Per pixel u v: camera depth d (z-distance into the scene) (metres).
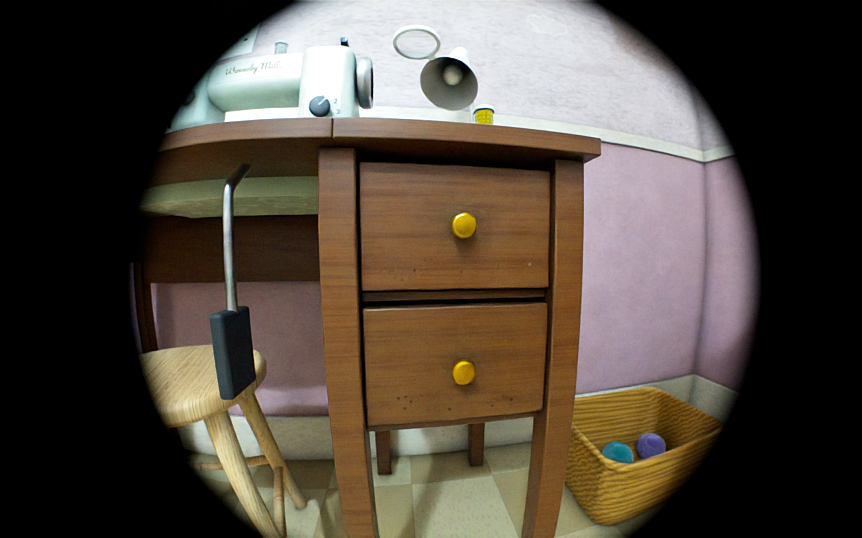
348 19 0.699
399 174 0.300
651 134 0.872
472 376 0.305
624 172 0.866
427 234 0.310
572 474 0.647
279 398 0.763
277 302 0.742
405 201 0.304
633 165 0.869
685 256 0.932
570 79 0.812
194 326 0.710
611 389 0.927
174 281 0.621
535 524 0.361
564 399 0.346
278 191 0.386
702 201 0.929
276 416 0.759
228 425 0.330
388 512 0.609
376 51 0.722
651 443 0.712
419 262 0.312
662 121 0.876
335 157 0.281
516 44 0.778
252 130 0.248
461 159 0.333
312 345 0.766
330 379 0.300
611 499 0.518
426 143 0.284
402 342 0.316
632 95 0.850
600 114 0.837
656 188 0.890
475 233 0.318
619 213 0.874
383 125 0.267
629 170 0.868
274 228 0.652
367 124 0.265
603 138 0.835
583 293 0.877
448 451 0.840
